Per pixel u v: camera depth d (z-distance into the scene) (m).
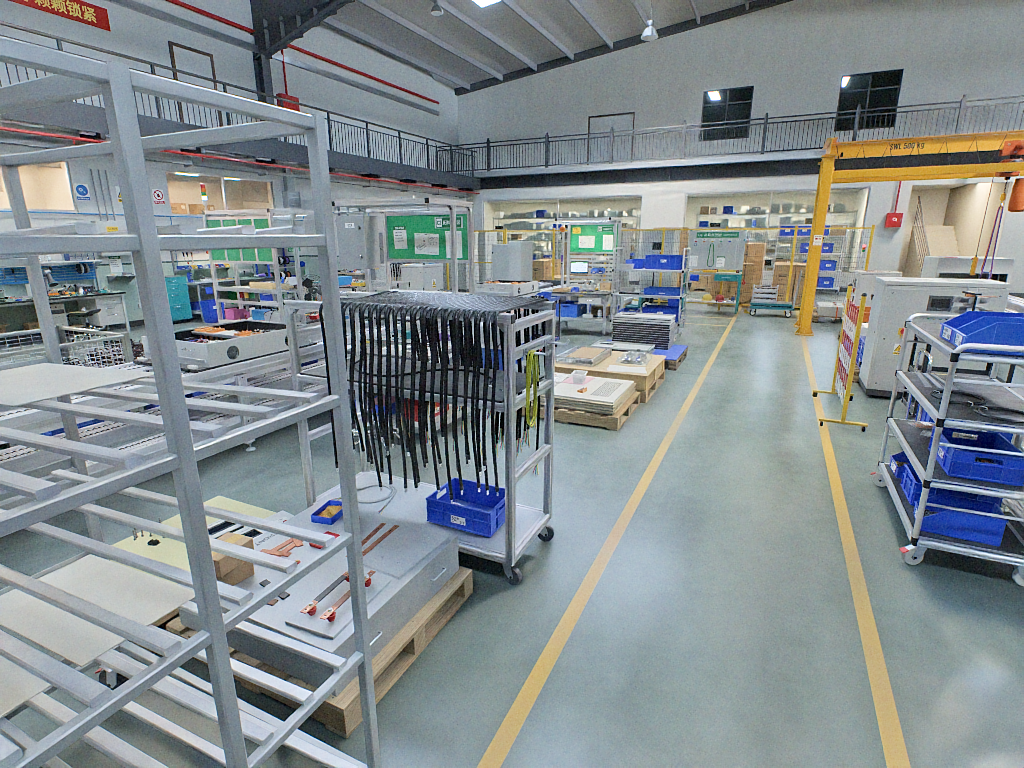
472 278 4.925
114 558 1.265
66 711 1.279
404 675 2.172
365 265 4.595
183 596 1.694
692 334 9.598
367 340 5.152
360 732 1.924
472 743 1.880
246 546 2.253
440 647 2.320
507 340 2.377
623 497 3.640
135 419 1.084
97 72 0.748
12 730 1.723
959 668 2.195
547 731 1.924
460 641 2.353
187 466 0.930
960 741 1.879
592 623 2.459
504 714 1.993
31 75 9.900
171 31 12.001
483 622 2.468
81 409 1.176
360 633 1.425
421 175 17.519
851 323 5.046
